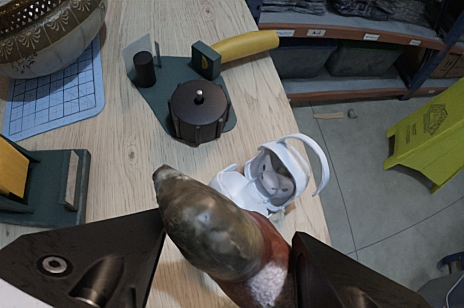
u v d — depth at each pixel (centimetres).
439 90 135.2
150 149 33.2
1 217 26.0
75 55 34.8
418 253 97.9
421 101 142.7
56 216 26.8
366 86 128.4
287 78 126.3
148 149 33.2
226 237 6.4
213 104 30.9
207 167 32.4
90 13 31.4
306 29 84.0
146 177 31.6
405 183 115.7
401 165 120.5
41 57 29.4
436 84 136.0
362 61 118.3
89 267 5.0
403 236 102.7
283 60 112.8
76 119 34.6
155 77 36.8
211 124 30.1
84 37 33.0
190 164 32.5
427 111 96.7
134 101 36.4
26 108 35.4
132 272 5.3
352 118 132.6
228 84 38.1
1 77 38.8
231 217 6.8
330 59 124.7
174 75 38.4
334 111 134.1
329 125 129.9
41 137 33.5
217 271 6.8
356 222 107.1
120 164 32.2
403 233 103.4
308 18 85.6
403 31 90.0
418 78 119.5
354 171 118.6
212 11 46.1
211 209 6.6
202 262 6.6
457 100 76.1
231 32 43.4
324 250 8.2
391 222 106.4
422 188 114.2
